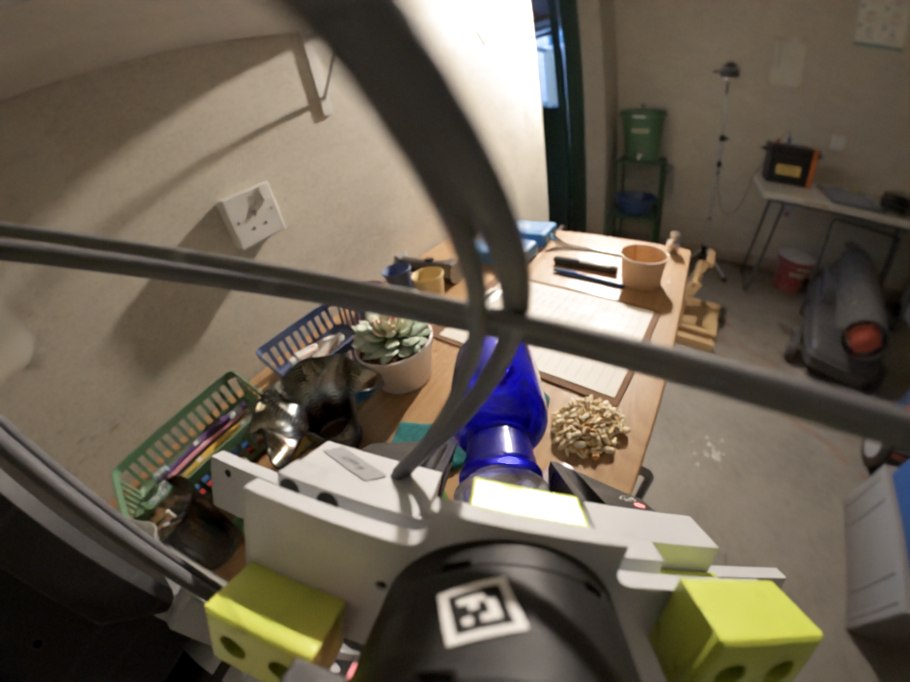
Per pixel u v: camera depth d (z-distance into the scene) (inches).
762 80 52.68
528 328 2.15
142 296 15.16
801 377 48.83
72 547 2.40
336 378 16.39
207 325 18.88
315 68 18.59
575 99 71.80
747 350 57.49
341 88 20.89
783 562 28.92
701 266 63.85
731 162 69.46
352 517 2.92
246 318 21.01
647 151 73.90
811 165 50.09
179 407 18.38
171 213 15.23
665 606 2.38
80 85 9.20
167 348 17.05
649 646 2.44
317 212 23.10
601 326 19.15
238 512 3.88
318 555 2.83
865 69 36.15
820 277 54.91
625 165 88.78
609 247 27.51
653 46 63.05
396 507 3.19
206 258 2.49
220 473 3.87
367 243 27.76
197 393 19.25
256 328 21.82
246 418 18.02
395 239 30.19
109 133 11.19
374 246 28.47
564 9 58.27
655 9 56.56
